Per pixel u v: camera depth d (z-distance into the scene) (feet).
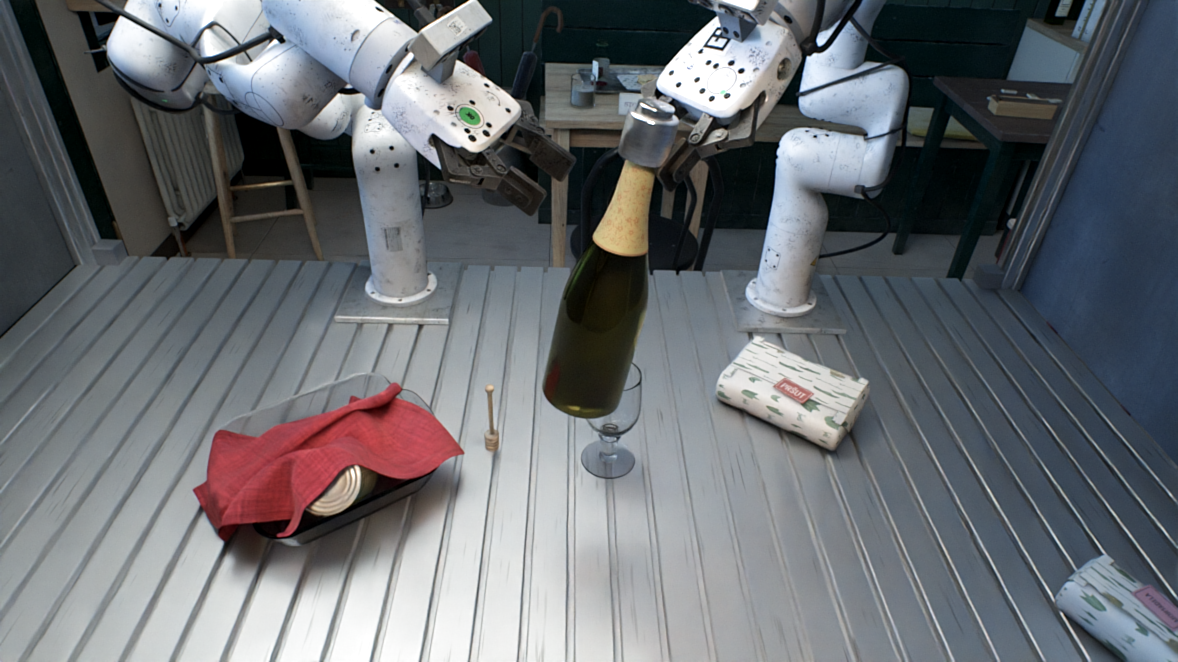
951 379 3.936
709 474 3.290
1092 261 4.050
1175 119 3.511
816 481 3.283
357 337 4.063
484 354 3.924
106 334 3.925
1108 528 3.132
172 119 8.800
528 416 3.548
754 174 10.530
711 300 4.517
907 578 2.885
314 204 11.105
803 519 3.104
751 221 10.947
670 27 10.567
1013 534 3.093
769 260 4.191
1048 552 3.016
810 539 3.020
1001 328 4.342
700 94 2.161
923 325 4.324
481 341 4.081
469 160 2.246
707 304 4.408
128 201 8.673
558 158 2.358
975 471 3.389
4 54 3.735
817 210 3.953
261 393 3.623
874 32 10.680
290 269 4.528
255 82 2.300
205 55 2.413
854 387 3.533
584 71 8.769
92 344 3.883
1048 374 3.991
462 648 2.572
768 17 2.005
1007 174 10.624
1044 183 4.273
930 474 3.347
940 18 10.613
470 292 4.404
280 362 3.860
